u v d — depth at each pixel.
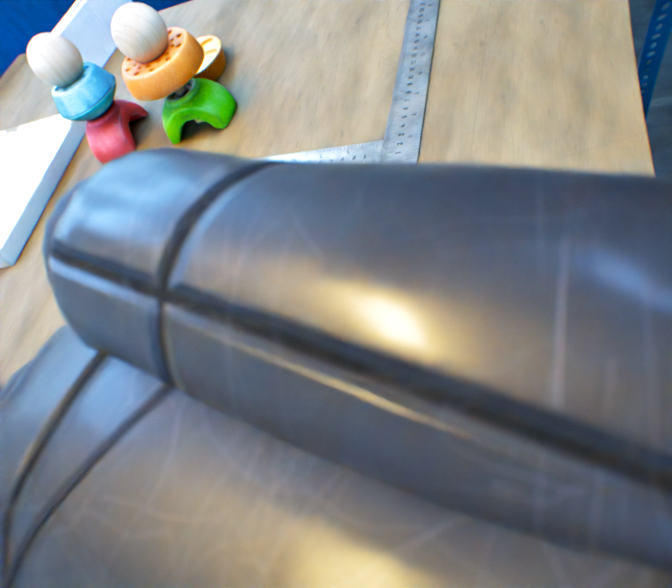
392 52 0.442
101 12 0.670
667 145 1.215
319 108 0.439
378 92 0.419
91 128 0.508
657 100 1.295
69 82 0.466
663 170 1.183
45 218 0.515
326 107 0.436
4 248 0.481
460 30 0.423
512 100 0.357
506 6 0.417
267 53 0.525
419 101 0.391
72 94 0.466
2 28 0.867
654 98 1.302
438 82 0.398
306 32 0.518
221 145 0.465
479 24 0.418
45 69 0.447
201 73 0.516
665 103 1.281
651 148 1.226
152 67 0.421
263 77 0.502
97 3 0.664
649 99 1.101
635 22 1.470
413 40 0.437
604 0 0.376
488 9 0.424
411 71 0.415
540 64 0.366
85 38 0.649
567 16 0.383
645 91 1.085
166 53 0.426
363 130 0.401
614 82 0.331
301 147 0.419
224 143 0.465
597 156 0.305
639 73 1.049
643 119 0.307
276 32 0.542
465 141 0.353
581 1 0.386
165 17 0.686
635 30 1.454
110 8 0.683
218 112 0.468
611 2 0.372
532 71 0.365
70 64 0.454
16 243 0.493
